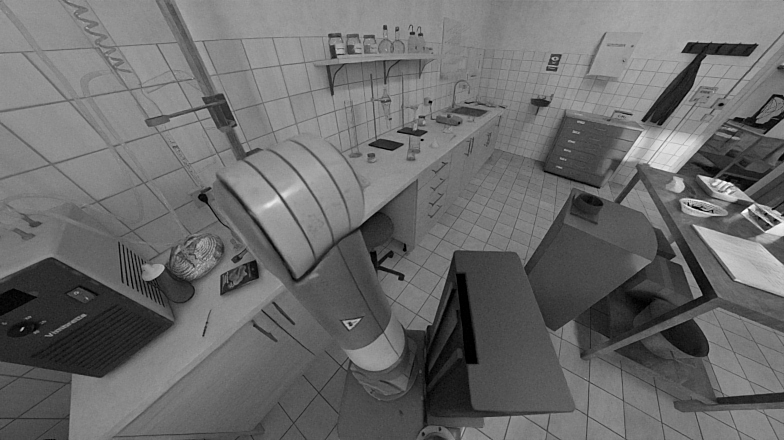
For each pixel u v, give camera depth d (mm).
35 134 436
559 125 2865
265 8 740
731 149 3614
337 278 173
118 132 563
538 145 3221
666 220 939
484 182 2802
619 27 1918
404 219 1618
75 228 418
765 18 1343
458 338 226
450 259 1843
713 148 3649
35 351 322
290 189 125
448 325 290
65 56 429
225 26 670
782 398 592
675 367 881
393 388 341
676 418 879
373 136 1673
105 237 513
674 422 868
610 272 867
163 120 434
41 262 301
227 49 707
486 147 2662
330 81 1141
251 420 833
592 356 1085
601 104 2409
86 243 419
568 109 2647
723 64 1610
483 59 2949
